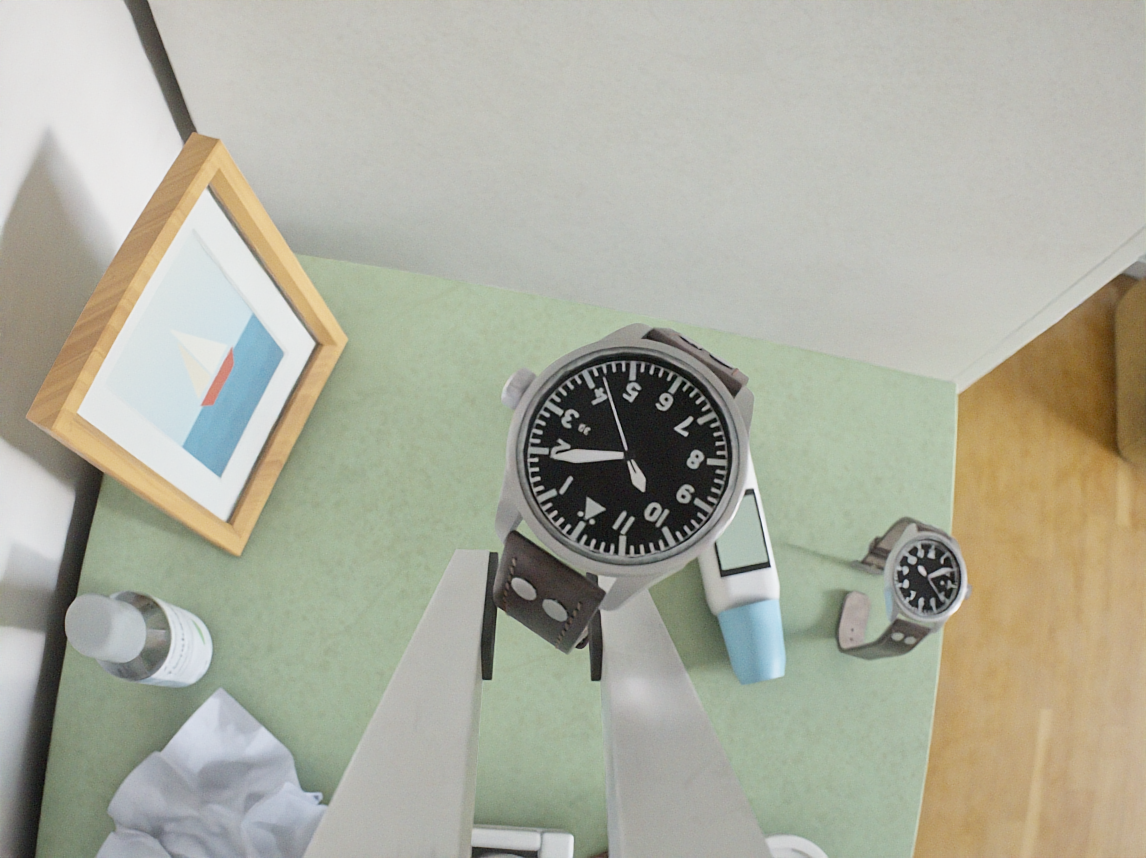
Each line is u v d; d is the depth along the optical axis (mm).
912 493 539
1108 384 1475
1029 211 473
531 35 422
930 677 512
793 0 368
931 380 559
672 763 146
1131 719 1327
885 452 544
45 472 457
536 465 174
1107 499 1420
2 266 375
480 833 447
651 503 171
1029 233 493
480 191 567
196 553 495
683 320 693
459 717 156
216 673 480
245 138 541
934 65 385
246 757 462
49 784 453
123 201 492
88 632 355
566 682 496
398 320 538
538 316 546
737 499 168
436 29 426
